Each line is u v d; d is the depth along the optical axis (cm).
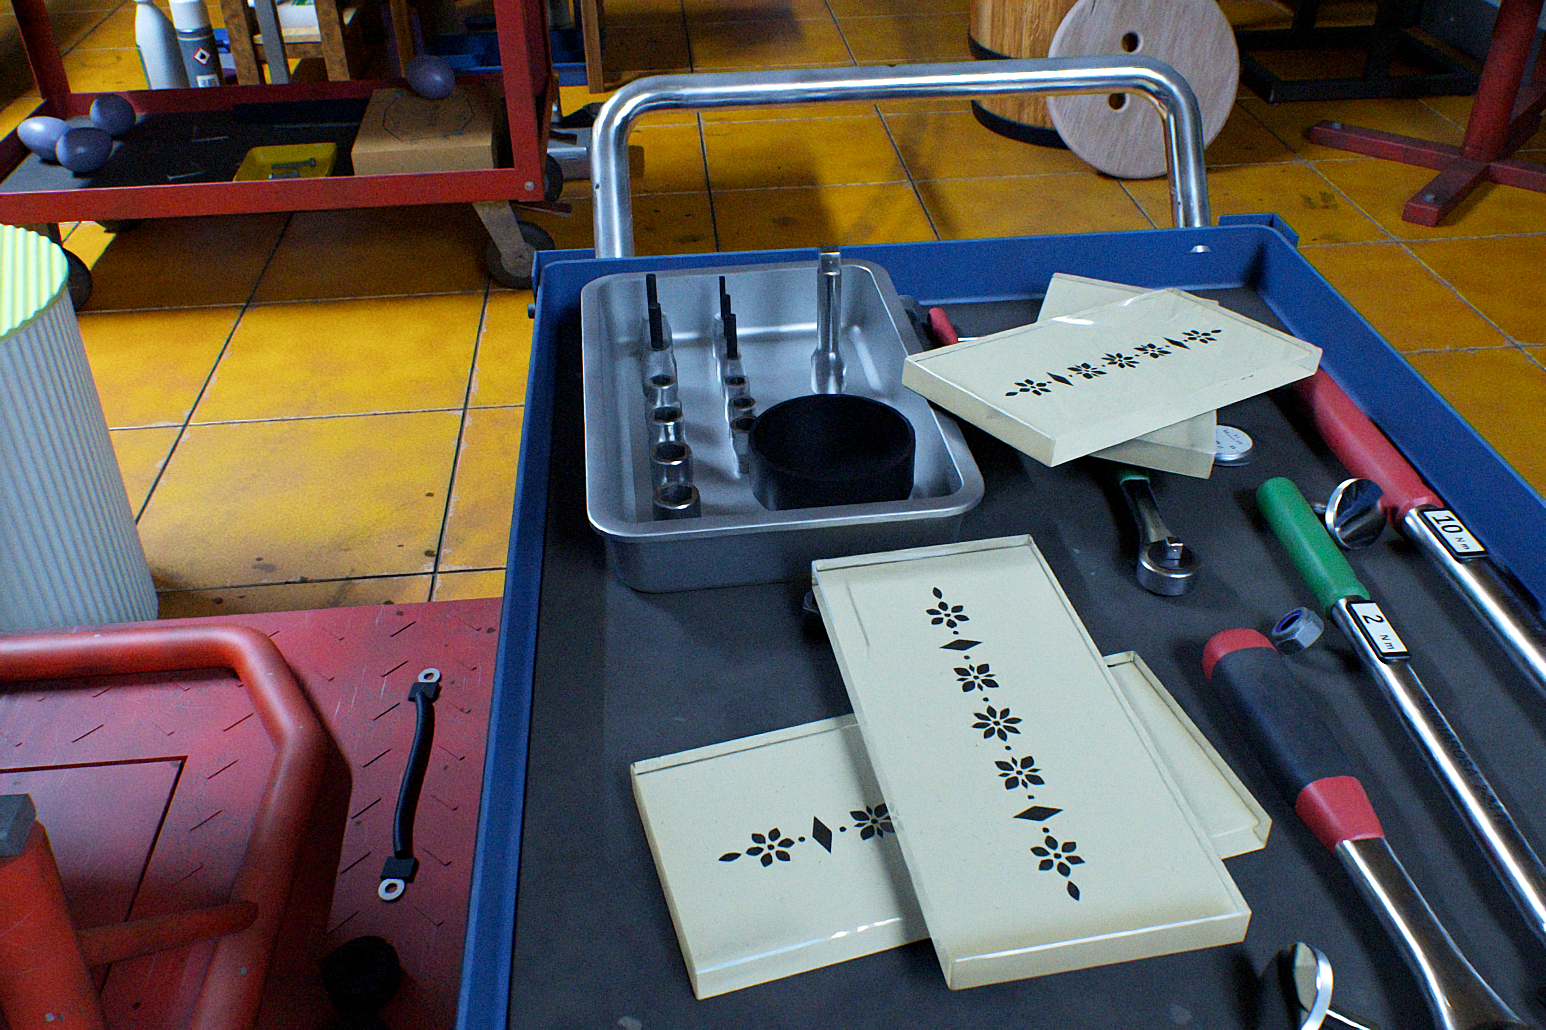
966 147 240.8
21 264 117.6
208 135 203.5
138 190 177.5
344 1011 75.1
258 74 262.9
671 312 72.9
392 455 160.1
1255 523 59.6
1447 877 43.5
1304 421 66.5
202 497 153.5
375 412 168.4
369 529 147.8
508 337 184.3
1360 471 60.5
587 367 63.9
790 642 53.6
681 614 55.1
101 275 202.9
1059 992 40.3
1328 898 42.9
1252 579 56.4
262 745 92.3
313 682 97.4
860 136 246.4
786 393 68.9
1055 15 225.6
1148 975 40.7
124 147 199.9
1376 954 41.2
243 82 263.4
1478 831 43.5
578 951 41.8
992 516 60.4
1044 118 236.7
